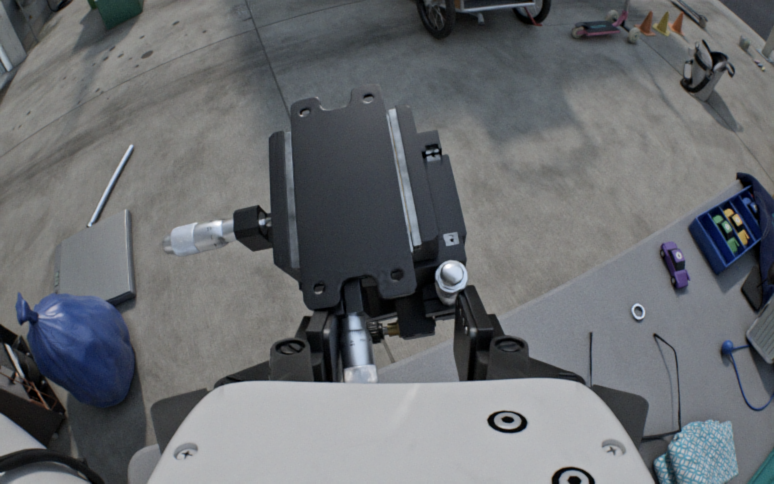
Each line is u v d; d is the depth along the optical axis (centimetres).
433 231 14.7
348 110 16.6
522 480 5.9
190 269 137.8
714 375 43.7
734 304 49.0
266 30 216.9
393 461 6.5
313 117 16.7
